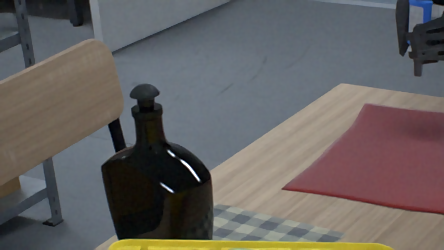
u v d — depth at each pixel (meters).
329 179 1.446
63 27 4.547
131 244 1.091
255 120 3.499
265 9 4.566
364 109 1.654
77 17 4.520
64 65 1.737
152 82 3.881
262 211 1.383
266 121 3.485
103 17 4.118
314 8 4.529
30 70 1.678
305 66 3.914
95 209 3.014
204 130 3.457
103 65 1.813
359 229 1.322
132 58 4.130
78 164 3.293
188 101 3.691
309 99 3.627
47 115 1.710
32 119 1.684
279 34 4.258
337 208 1.376
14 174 1.657
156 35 4.360
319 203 1.391
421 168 1.457
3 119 1.635
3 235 2.916
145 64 4.058
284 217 1.364
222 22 4.449
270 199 1.412
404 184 1.417
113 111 1.837
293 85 3.753
